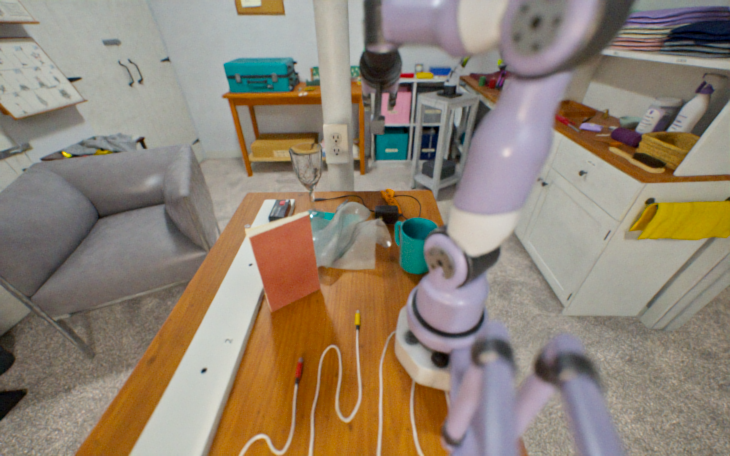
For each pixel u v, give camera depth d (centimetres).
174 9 261.0
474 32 23.6
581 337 149.8
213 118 315.1
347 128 89.8
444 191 270.1
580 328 153.9
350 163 97.2
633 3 19.5
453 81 216.7
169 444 38.1
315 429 40.7
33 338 154.9
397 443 39.2
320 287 61.6
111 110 216.5
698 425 120.3
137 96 240.3
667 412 123.4
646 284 145.3
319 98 256.0
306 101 257.5
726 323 156.9
